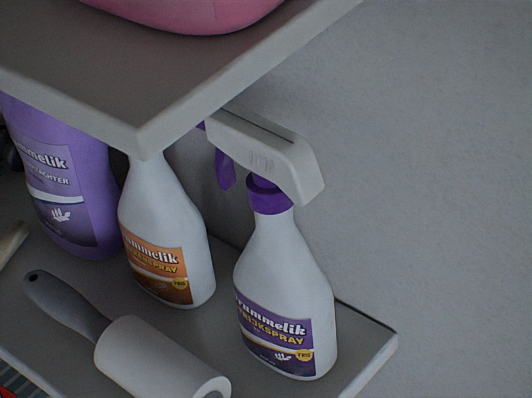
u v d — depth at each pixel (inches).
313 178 23.96
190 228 29.48
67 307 30.27
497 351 27.14
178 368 27.11
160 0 18.43
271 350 28.38
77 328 29.96
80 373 29.95
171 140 17.48
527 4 19.68
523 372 26.89
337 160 27.04
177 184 29.25
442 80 22.56
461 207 24.68
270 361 28.84
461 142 23.32
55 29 19.76
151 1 18.58
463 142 23.28
